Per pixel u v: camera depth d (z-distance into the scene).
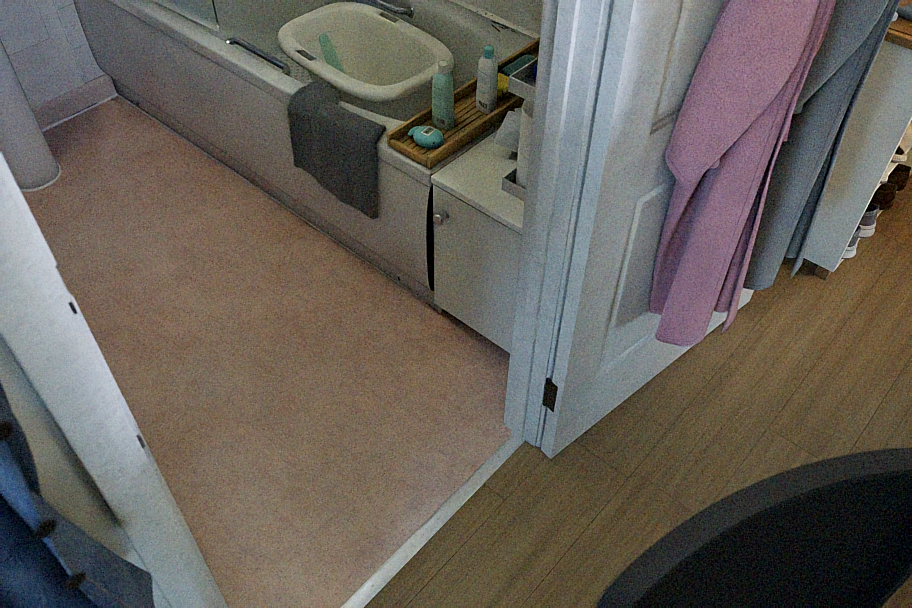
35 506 0.579
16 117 2.578
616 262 1.623
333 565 1.866
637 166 1.444
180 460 2.050
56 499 0.840
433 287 2.400
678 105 1.438
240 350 2.291
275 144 2.417
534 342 1.801
